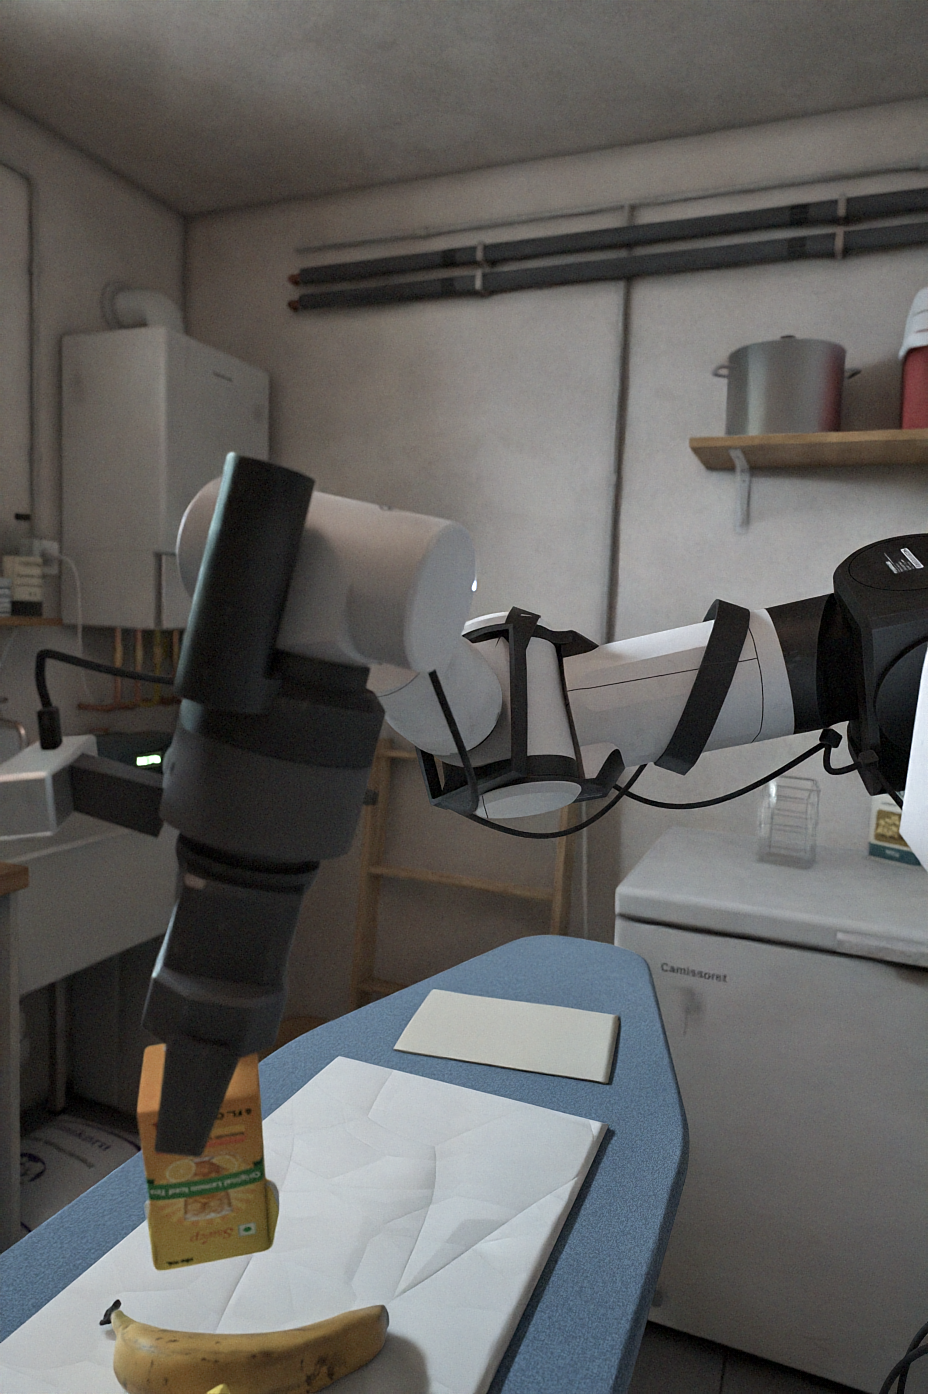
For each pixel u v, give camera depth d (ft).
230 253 8.559
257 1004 1.173
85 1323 1.630
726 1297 5.274
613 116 6.693
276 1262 1.803
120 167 7.777
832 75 6.096
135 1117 7.662
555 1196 2.041
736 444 6.064
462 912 8.113
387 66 6.198
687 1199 5.322
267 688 1.148
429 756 2.033
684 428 7.079
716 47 5.854
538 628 2.020
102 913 6.299
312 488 1.130
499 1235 1.904
